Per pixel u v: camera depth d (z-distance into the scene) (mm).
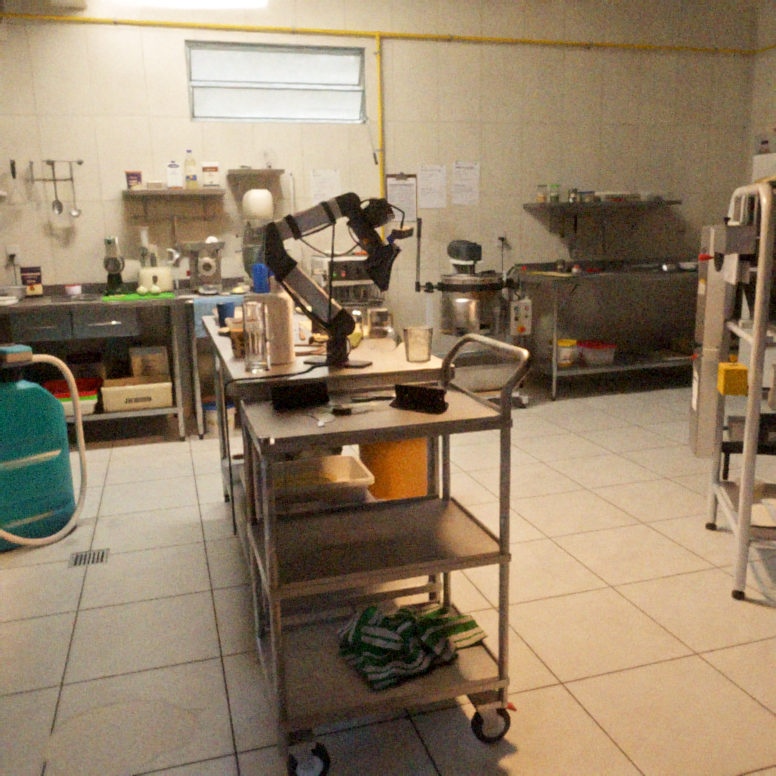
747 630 2344
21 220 4681
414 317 5558
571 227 5783
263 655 1913
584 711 1976
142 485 3823
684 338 6150
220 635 2390
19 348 2958
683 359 5682
